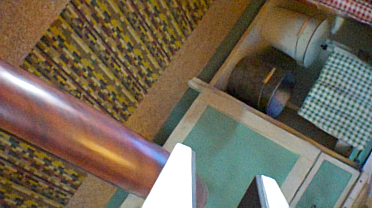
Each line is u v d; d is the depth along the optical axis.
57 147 0.269
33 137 0.263
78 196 1.965
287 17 2.355
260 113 2.141
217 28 2.275
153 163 0.299
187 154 0.152
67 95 0.273
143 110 2.075
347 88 2.029
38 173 1.690
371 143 1.968
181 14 1.972
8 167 1.554
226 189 2.013
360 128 1.950
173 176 0.137
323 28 2.305
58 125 0.263
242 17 2.397
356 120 1.968
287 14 2.367
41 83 0.265
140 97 2.002
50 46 1.473
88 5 1.526
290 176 1.962
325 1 2.289
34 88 0.260
